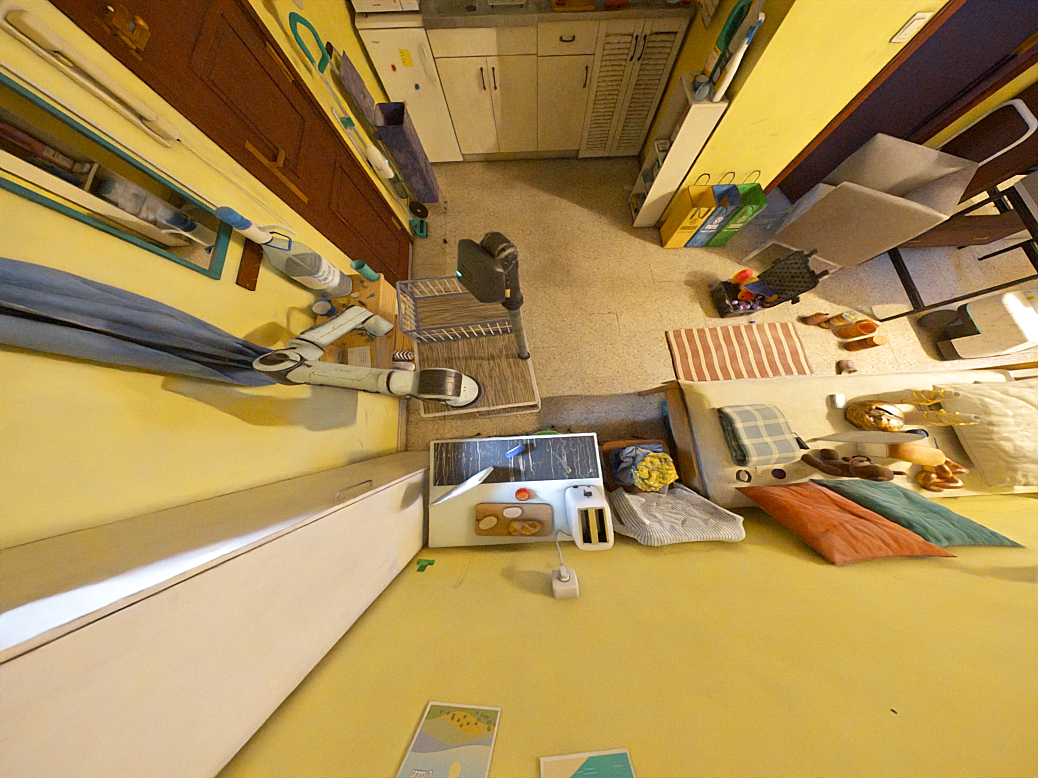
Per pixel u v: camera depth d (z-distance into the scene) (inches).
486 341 34.52
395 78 67.79
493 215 86.19
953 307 77.48
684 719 15.22
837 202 56.39
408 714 16.17
